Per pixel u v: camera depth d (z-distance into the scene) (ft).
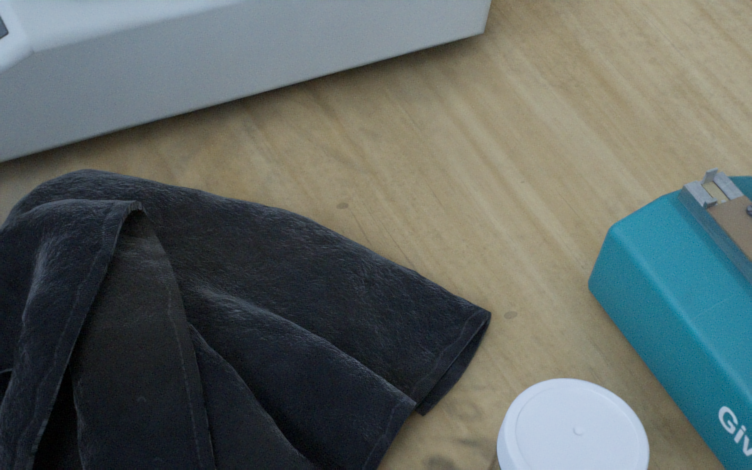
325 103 2.188
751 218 1.819
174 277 1.675
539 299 1.966
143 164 2.049
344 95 2.207
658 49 2.387
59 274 1.623
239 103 2.164
